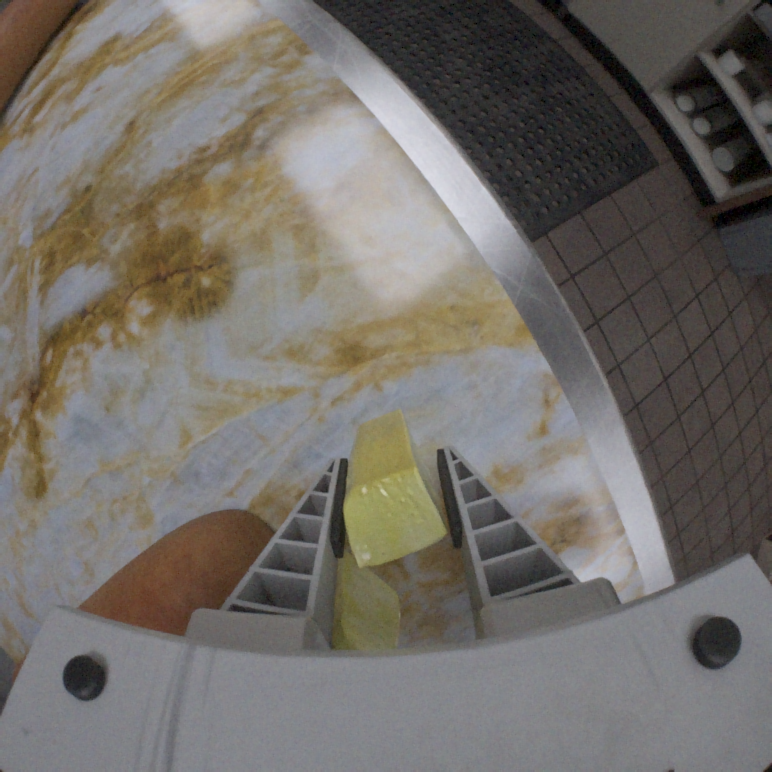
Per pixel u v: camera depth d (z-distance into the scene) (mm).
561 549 134
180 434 128
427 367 127
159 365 126
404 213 121
